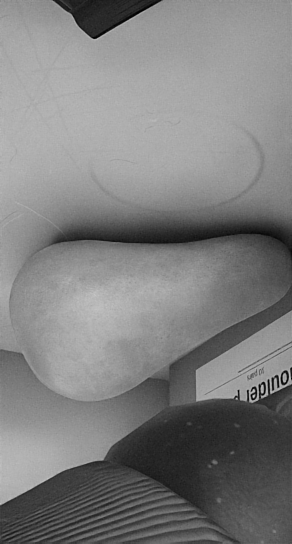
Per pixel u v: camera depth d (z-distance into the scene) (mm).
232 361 359
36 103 213
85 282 255
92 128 225
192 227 281
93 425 439
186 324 265
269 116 217
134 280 260
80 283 255
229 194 259
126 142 232
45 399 431
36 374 277
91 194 260
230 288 266
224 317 270
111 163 243
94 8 151
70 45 190
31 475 404
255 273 266
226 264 267
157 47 191
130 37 187
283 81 202
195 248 272
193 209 269
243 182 252
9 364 429
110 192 259
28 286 261
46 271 261
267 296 271
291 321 317
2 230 284
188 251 271
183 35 186
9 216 275
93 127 225
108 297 255
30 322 256
